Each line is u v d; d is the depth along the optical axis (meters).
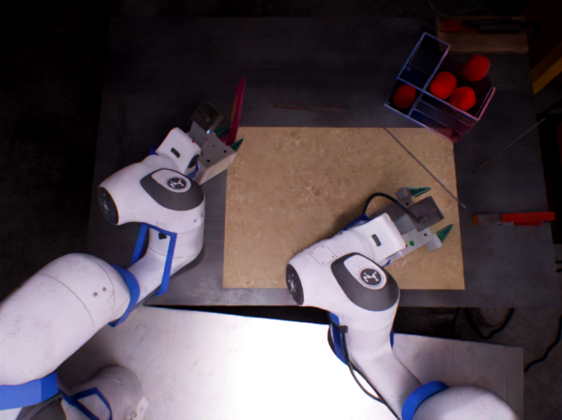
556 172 1.654
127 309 0.690
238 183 1.229
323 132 1.261
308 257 0.733
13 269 2.032
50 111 2.203
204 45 1.326
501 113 1.273
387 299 0.672
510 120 1.268
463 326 1.965
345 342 0.701
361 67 1.307
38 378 0.544
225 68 1.309
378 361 0.722
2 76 2.247
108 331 1.211
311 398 1.171
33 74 2.249
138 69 1.310
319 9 2.322
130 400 1.095
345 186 1.226
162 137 1.262
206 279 1.173
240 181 1.230
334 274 0.706
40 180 2.125
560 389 1.906
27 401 0.532
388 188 1.224
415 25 1.337
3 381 0.521
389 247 0.743
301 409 1.165
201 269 1.179
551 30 1.987
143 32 1.337
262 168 1.238
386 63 1.310
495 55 1.314
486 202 1.215
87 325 0.580
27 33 2.301
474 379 1.179
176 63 1.313
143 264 0.785
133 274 0.757
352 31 1.334
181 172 0.850
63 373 1.188
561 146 1.630
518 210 1.210
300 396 1.172
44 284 0.564
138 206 0.760
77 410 0.851
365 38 1.328
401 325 1.968
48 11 2.329
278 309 1.986
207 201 1.220
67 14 2.324
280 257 1.183
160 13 2.322
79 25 2.309
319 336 1.205
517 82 1.294
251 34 1.333
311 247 0.756
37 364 0.529
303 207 1.213
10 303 0.542
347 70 1.305
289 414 1.162
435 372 1.183
